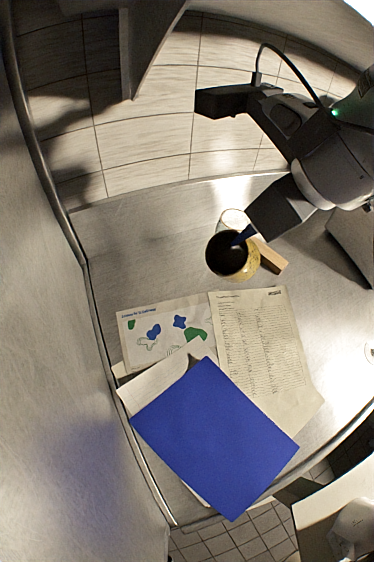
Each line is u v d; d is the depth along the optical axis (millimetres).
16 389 115
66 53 194
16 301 161
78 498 107
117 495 169
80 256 530
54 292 276
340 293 560
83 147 348
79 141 335
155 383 410
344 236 618
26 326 167
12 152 193
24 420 107
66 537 62
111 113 318
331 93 406
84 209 440
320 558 184
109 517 123
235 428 367
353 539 166
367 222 518
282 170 596
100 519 109
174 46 250
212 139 449
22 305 171
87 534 80
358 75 356
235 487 296
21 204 215
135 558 97
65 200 421
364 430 1002
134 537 129
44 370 171
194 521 255
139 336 462
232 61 300
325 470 881
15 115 196
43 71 200
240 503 273
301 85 375
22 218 213
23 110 217
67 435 154
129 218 518
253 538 653
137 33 171
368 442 931
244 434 361
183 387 409
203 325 486
